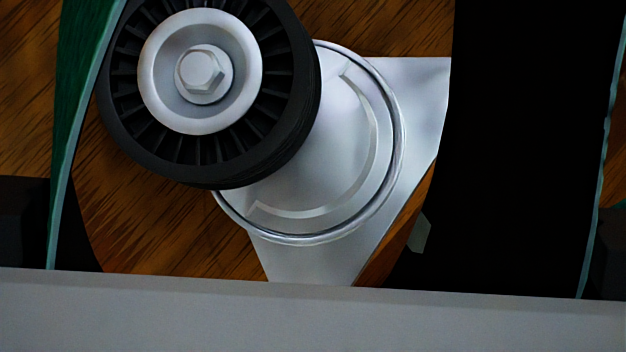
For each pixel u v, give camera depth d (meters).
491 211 0.176
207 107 0.308
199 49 0.303
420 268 0.196
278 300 0.105
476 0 0.176
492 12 0.171
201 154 0.306
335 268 0.326
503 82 0.169
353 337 0.100
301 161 0.321
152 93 0.306
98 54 0.121
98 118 0.337
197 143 0.305
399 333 0.101
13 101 0.319
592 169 0.145
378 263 0.433
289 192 0.321
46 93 0.324
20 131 0.323
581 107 0.146
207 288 0.107
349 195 0.321
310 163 0.321
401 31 0.396
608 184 0.472
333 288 0.110
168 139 0.311
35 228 0.155
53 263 0.130
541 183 0.160
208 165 0.302
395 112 0.324
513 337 0.101
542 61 0.156
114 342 0.097
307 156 0.321
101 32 0.121
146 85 0.306
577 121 0.147
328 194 0.319
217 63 0.303
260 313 0.103
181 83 0.310
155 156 0.305
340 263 0.326
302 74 0.301
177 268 0.376
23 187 0.152
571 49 0.148
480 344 0.100
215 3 0.314
